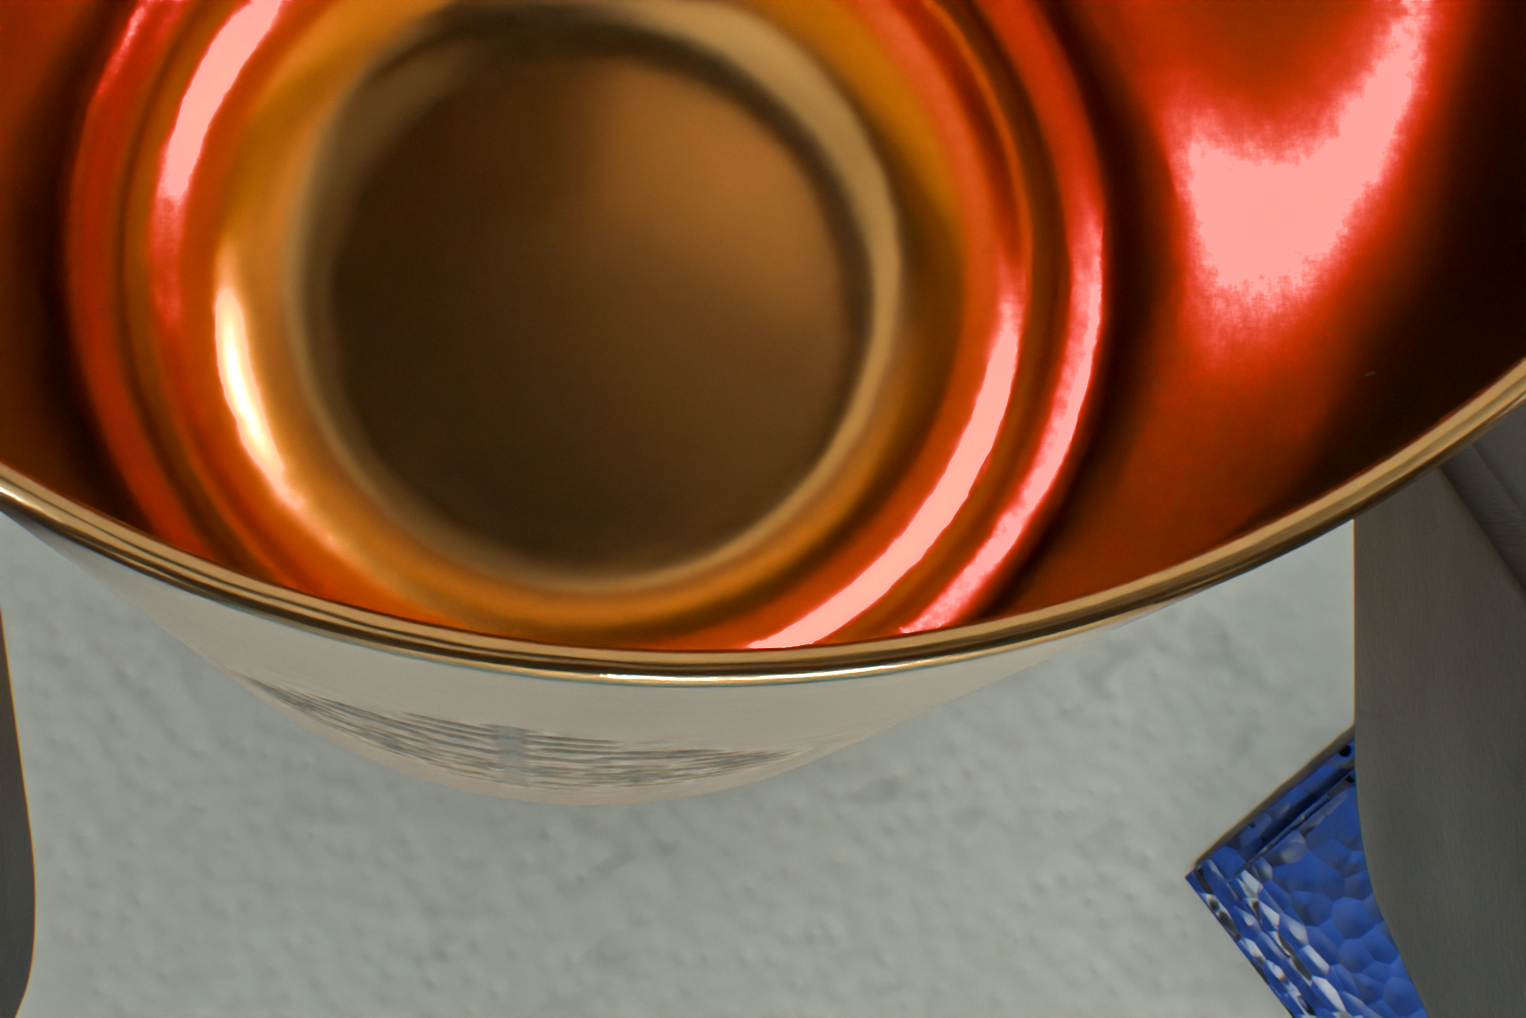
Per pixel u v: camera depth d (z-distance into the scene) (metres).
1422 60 0.151
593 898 0.211
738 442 0.215
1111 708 0.216
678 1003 0.211
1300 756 0.216
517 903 0.211
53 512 0.097
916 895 0.213
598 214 0.217
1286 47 0.173
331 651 0.103
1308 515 0.100
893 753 0.214
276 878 0.210
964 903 0.213
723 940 0.211
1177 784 0.215
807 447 0.216
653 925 0.211
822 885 0.212
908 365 0.216
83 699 0.211
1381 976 0.208
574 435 0.215
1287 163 0.172
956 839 0.214
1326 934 0.208
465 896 0.211
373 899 0.210
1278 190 0.173
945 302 0.216
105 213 0.207
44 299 0.197
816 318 0.217
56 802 0.210
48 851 0.210
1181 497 0.159
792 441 0.216
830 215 0.218
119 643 0.212
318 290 0.215
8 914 0.137
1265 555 0.100
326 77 0.216
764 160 0.219
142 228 0.210
